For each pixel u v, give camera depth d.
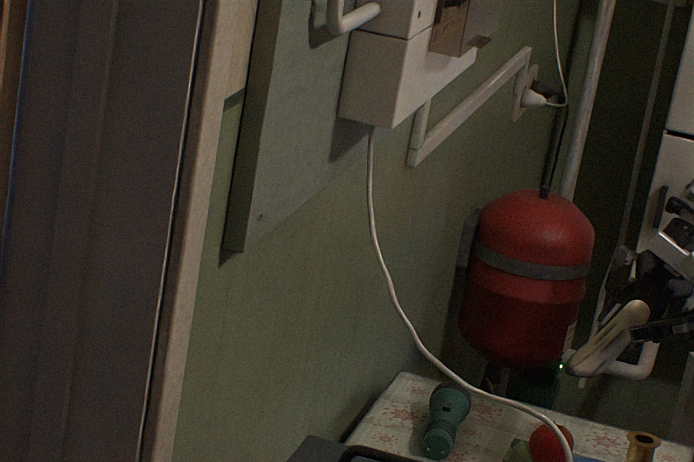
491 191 3.140
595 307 3.881
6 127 1.432
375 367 2.476
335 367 2.213
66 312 1.473
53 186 1.457
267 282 1.786
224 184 1.558
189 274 1.477
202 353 1.623
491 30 2.717
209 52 1.393
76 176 1.435
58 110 1.437
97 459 1.519
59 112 1.437
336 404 2.276
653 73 3.702
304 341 2.011
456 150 2.679
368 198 1.832
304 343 2.014
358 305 2.255
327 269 2.034
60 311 1.475
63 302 1.472
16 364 1.515
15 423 1.532
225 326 1.675
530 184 3.653
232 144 1.551
